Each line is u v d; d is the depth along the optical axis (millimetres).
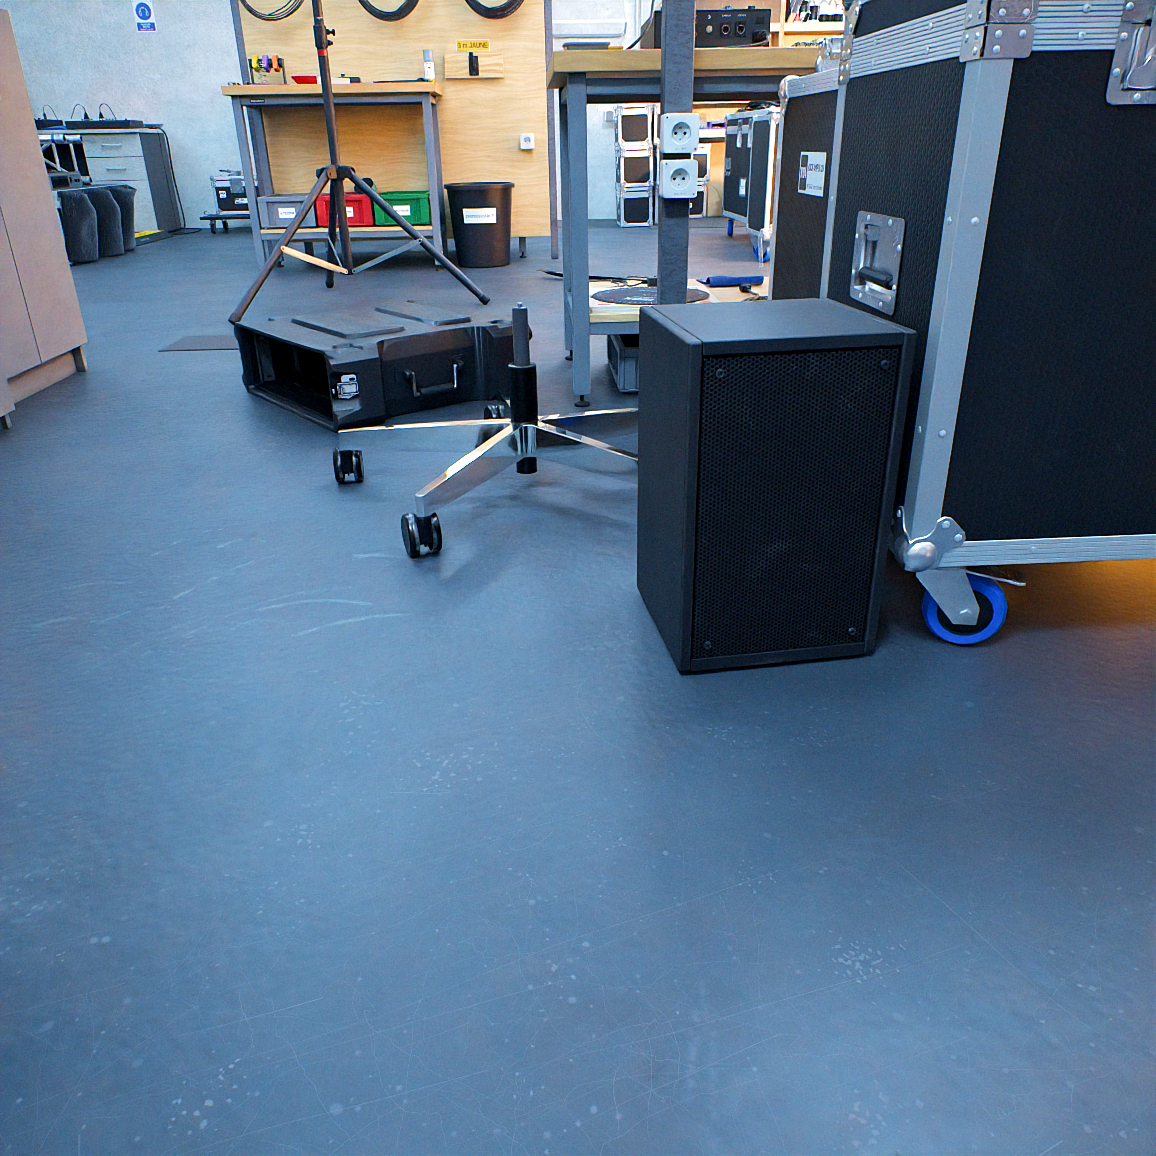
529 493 1707
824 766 949
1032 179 905
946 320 958
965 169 897
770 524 1046
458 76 4751
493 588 1344
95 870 831
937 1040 659
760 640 1109
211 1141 602
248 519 1612
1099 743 977
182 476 1832
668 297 2039
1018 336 970
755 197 4855
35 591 1362
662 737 1000
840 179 1256
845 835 855
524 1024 677
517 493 1708
